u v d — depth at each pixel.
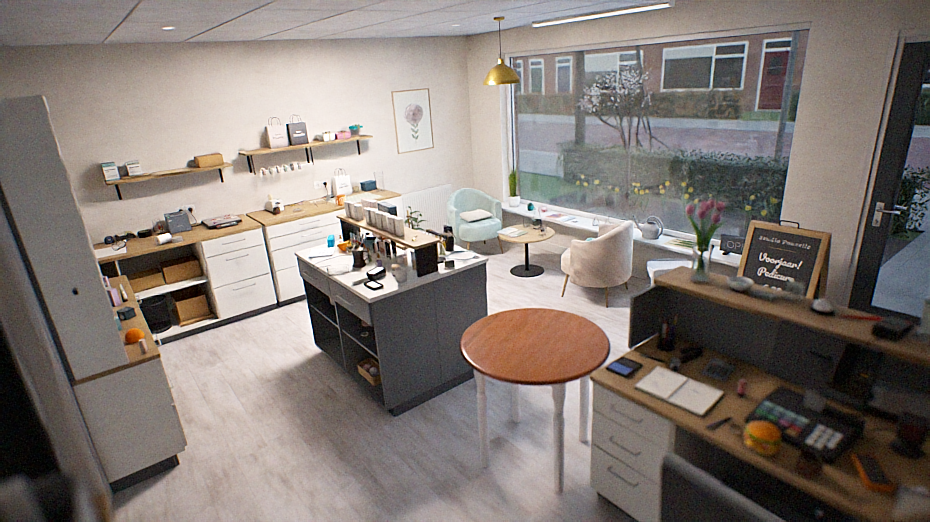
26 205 2.385
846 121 3.567
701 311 2.514
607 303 4.689
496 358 2.596
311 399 3.656
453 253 3.692
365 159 5.997
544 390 3.569
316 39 5.334
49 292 2.516
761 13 3.804
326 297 4.198
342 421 3.397
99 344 2.700
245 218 5.092
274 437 3.290
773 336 2.266
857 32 3.393
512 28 5.787
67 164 4.326
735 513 1.485
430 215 6.644
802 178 3.874
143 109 4.561
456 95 6.566
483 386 2.735
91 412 2.752
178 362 4.285
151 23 3.256
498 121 6.372
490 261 6.034
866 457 1.766
